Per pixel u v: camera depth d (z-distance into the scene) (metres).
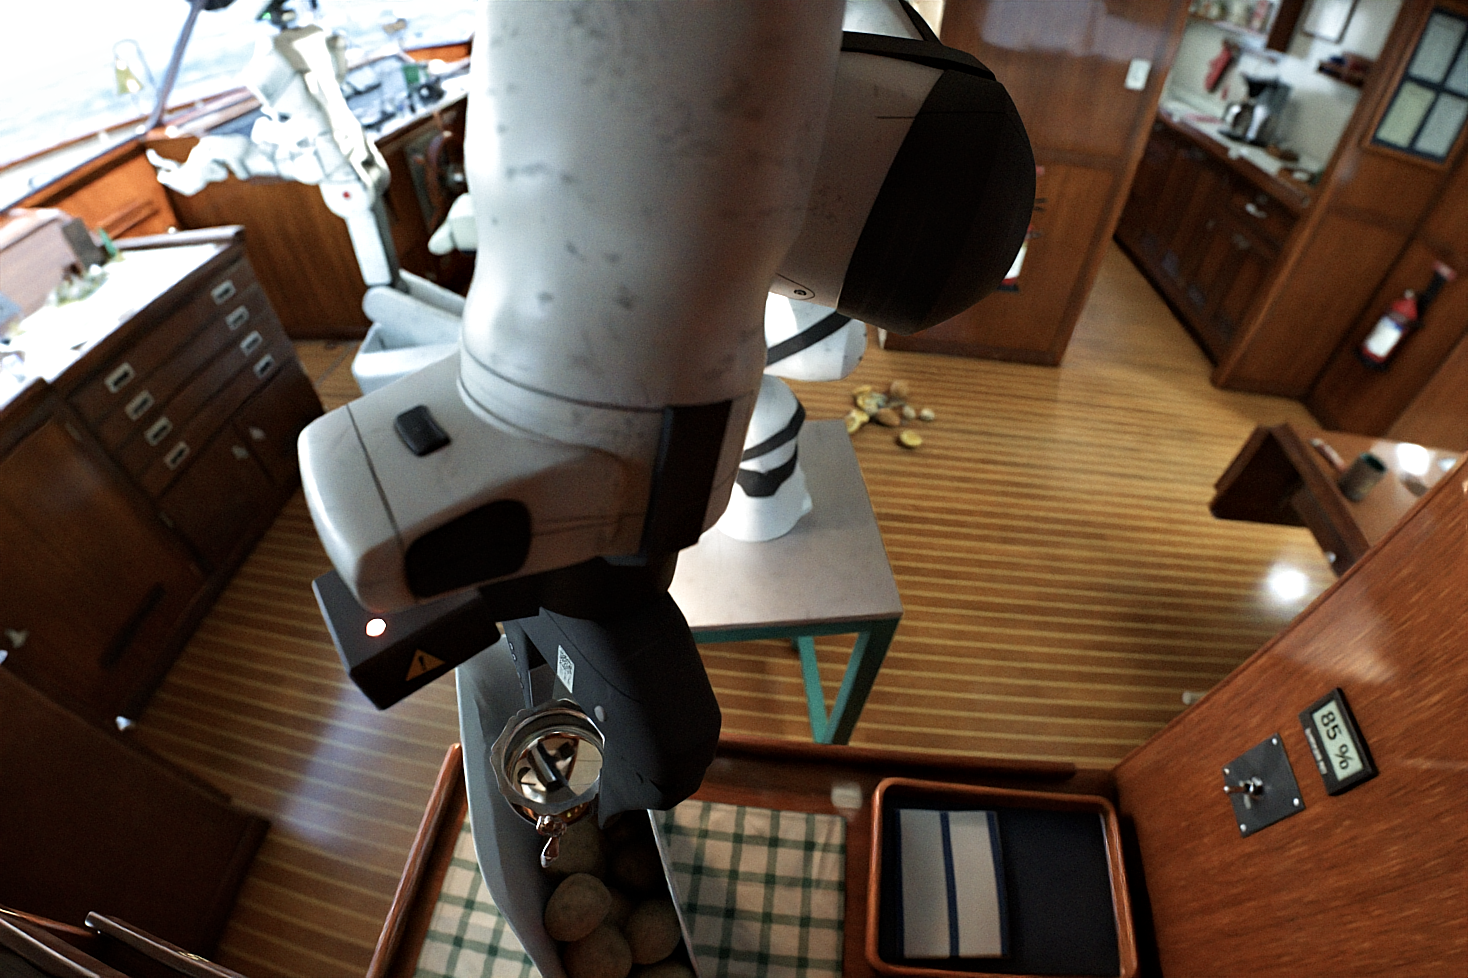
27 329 1.426
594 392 0.138
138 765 0.996
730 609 0.866
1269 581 1.839
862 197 0.183
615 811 0.255
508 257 0.131
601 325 0.133
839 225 0.189
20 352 1.339
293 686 1.628
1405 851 0.262
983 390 2.566
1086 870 0.535
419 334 2.136
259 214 2.459
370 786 1.441
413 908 0.529
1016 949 0.492
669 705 0.196
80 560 1.334
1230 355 2.499
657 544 0.165
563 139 0.109
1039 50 1.799
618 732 0.203
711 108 0.108
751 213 0.125
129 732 1.493
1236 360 2.486
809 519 0.981
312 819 1.372
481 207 0.130
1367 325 2.163
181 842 1.087
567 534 0.153
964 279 0.196
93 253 1.663
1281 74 2.570
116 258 1.738
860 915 0.530
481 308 0.143
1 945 0.118
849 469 1.060
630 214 0.116
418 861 0.542
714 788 0.620
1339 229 1.971
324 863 1.301
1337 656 0.343
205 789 1.200
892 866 0.551
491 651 0.406
